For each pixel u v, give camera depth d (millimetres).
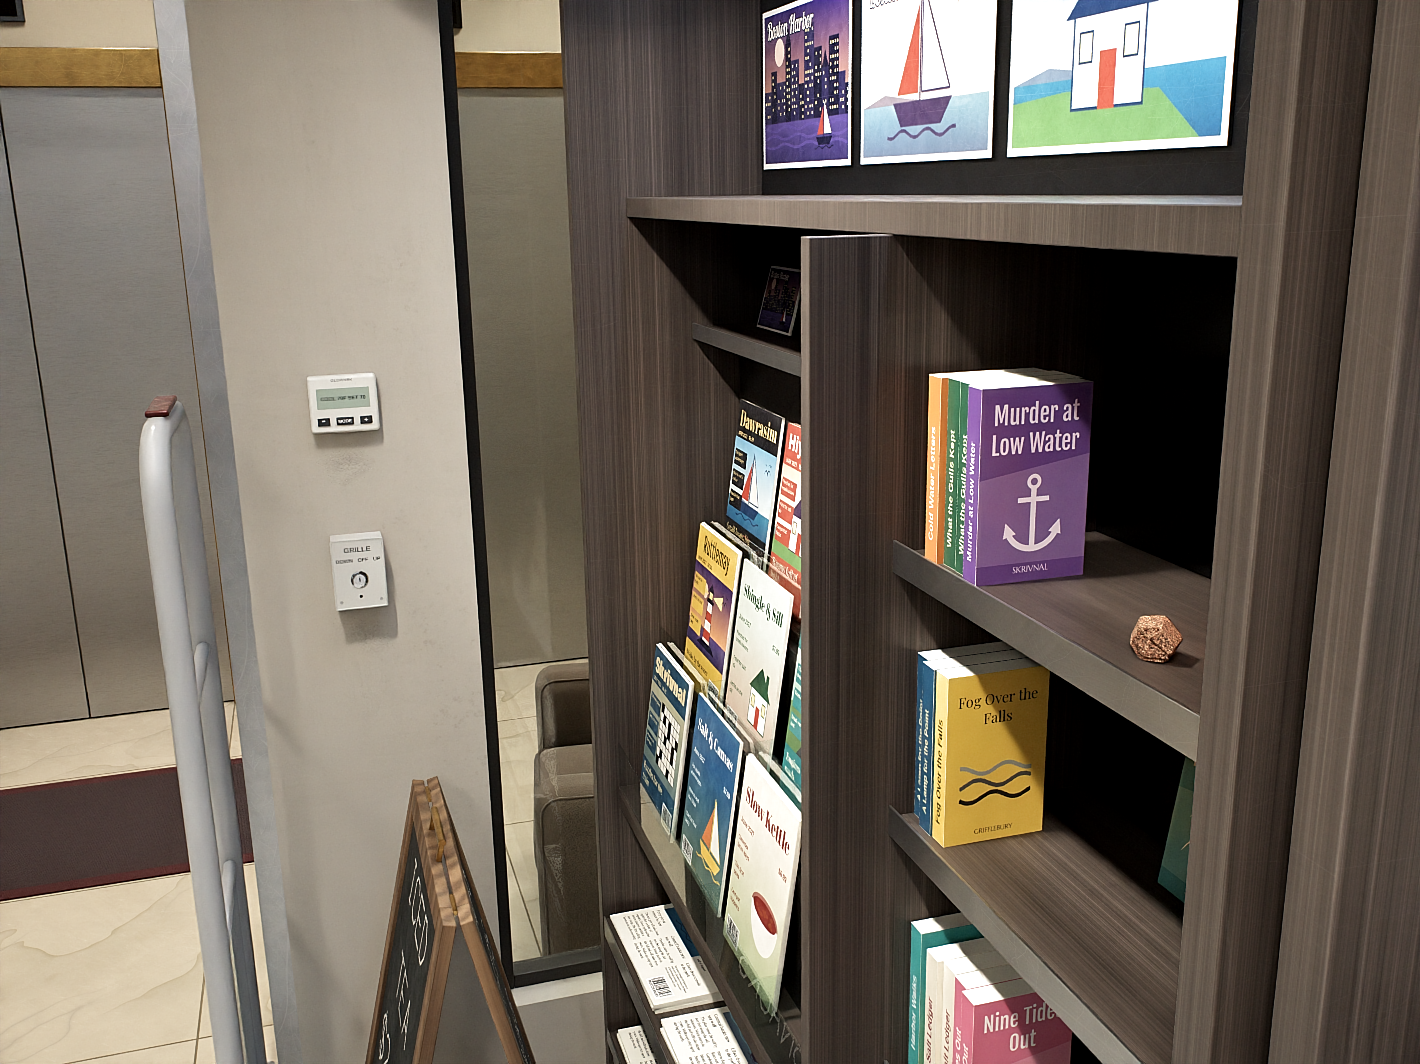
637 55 2069
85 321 4473
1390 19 519
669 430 2232
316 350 2160
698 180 2145
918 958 1363
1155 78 1165
